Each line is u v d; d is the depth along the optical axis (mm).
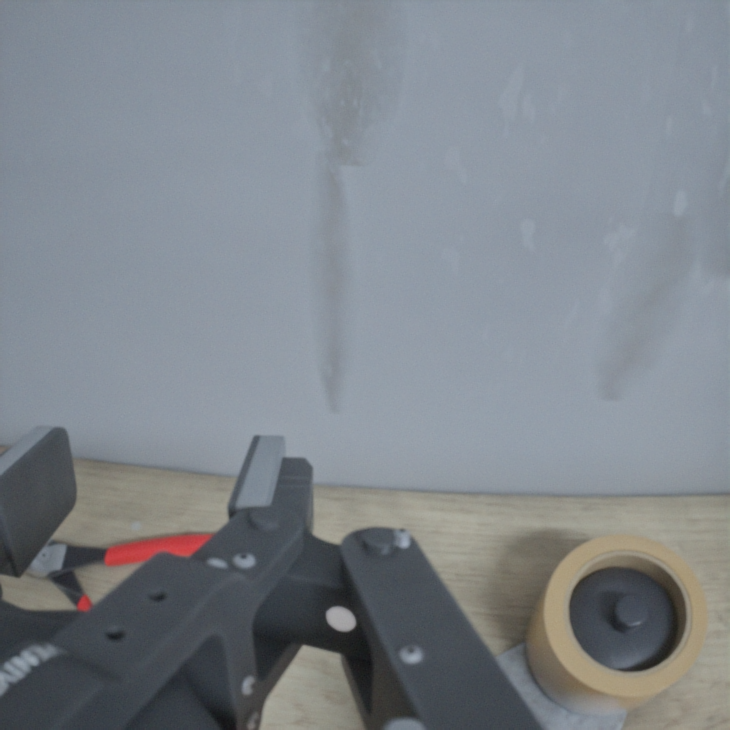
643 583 325
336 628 91
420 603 78
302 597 92
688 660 276
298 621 94
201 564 77
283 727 308
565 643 293
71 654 55
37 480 122
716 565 371
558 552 390
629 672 287
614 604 308
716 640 329
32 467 120
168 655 61
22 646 52
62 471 136
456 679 63
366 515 415
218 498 424
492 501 421
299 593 92
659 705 303
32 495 119
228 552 88
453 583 377
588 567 326
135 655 57
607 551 332
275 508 103
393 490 430
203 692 78
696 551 381
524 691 318
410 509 418
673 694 307
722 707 294
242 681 79
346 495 427
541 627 308
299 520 99
